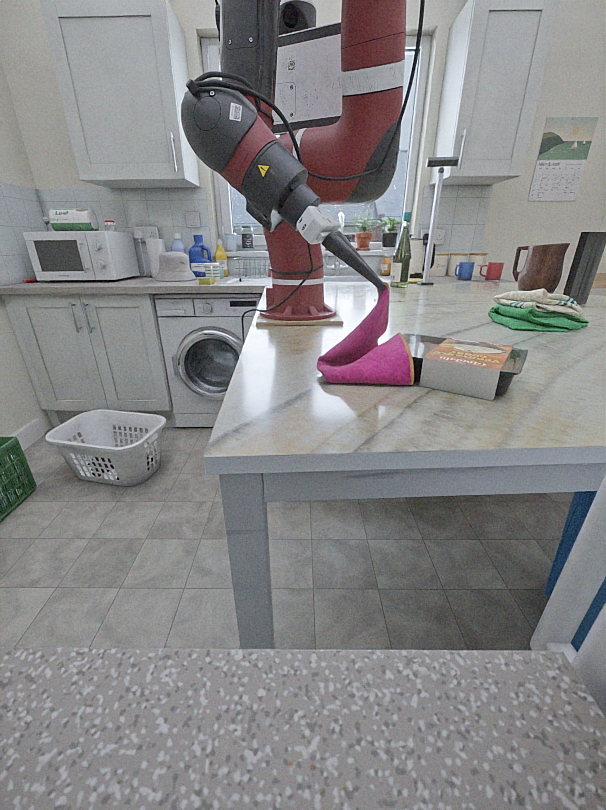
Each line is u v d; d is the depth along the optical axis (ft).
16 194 6.660
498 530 4.827
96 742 0.515
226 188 7.358
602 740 0.512
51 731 0.527
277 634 3.567
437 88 6.456
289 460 1.126
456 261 7.243
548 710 0.546
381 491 1.236
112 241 6.592
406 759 0.496
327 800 0.460
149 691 0.574
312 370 1.850
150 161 6.123
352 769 0.487
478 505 5.287
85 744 0.513
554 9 5.232
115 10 5.285
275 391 1.593
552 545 4.581
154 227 7.357
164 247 7.299
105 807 0.455
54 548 4.595
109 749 0.508
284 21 2.409
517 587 4.029
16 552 4.538
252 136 1.443
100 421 6.459
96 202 7.273
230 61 1.755
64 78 5.631
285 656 0.621
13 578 4.184
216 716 0.543
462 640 3.498
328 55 2.267
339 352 1.774
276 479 1.196
